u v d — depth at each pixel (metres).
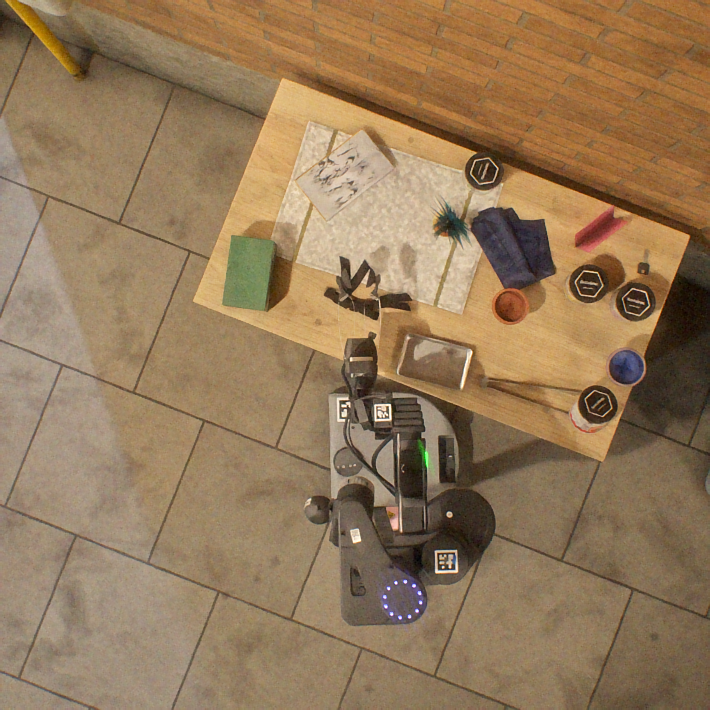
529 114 2.347
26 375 3.423
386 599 1.999
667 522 3.406
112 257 3.435
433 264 2.677
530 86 2.164
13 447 3.415
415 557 2.366
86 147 3.446
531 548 3.403
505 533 3.405
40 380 3.422
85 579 3.402
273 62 2.740
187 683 3.391
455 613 3.397
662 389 3.419
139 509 3.409
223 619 3.397
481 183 2.606
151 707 3.388
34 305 3.430
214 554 3.404
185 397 3.420
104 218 3.439
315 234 2.680
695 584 3.399
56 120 3.449
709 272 3.171
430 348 2.671
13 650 3.395
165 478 3.412
